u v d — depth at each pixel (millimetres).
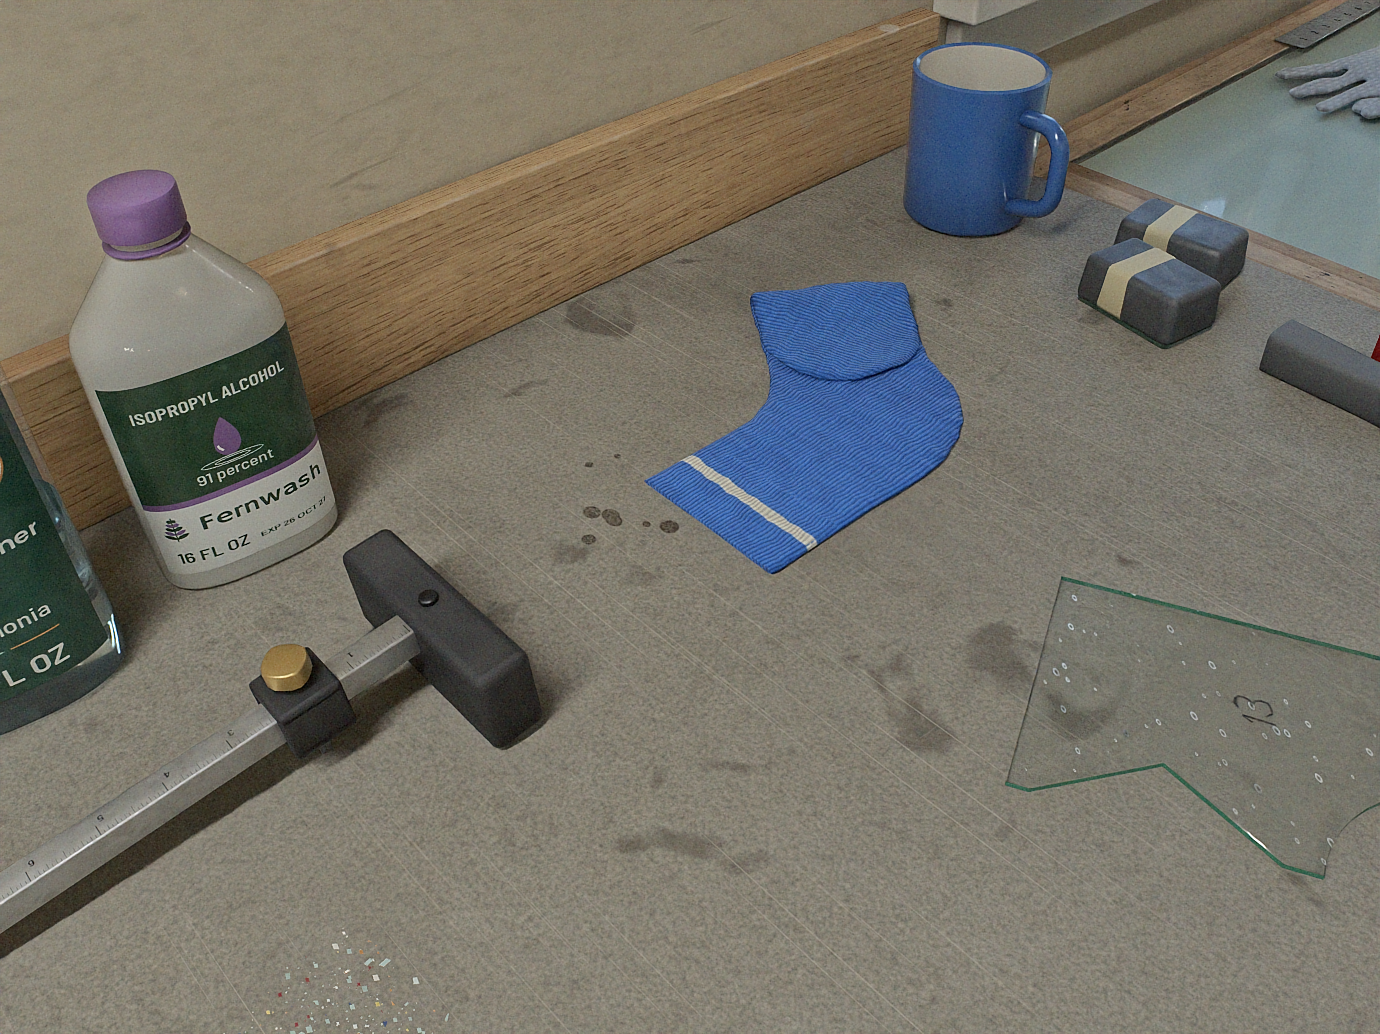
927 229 776
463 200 631
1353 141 979
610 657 504
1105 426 616
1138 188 902
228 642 515
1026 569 539
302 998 393
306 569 548
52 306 538
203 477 502
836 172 832
